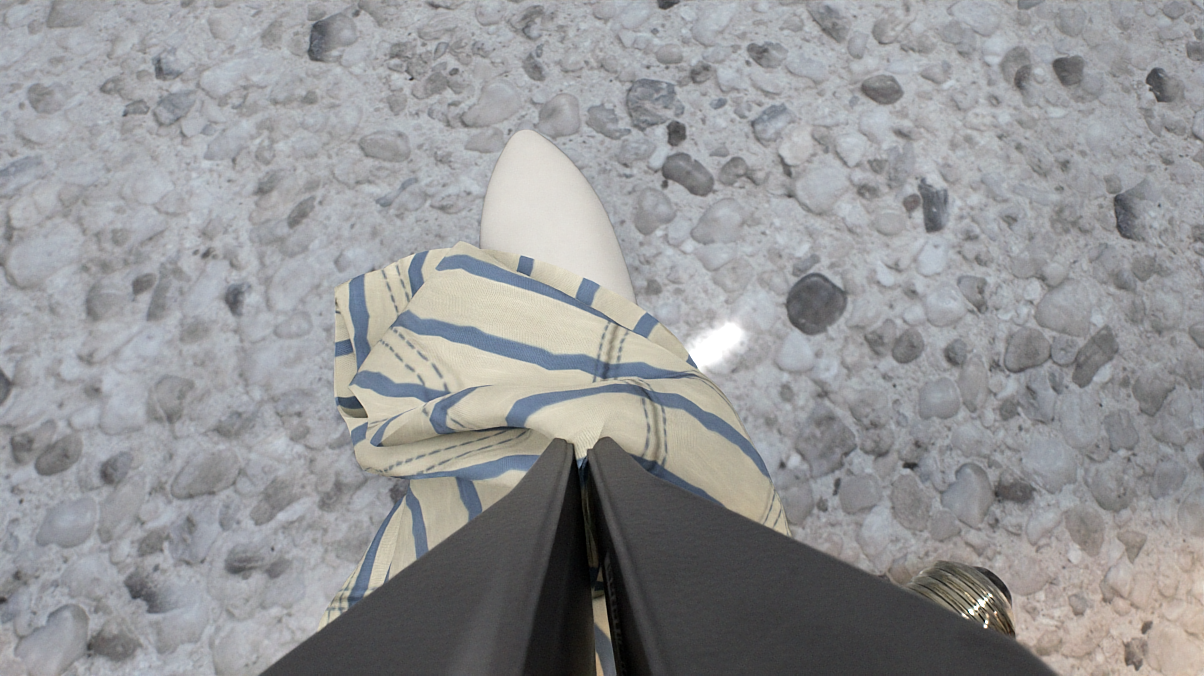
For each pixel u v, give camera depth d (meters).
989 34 0.255
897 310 0.220
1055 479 0.208
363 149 0.223
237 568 0.184
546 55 0.238
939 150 0.239
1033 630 0.195
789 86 0.242
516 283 0.154
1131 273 0.230
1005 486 0.206
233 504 0.189
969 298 0.223
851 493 0.202
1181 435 0.215
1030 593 0.198
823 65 0.246
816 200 0.230
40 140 0.216
